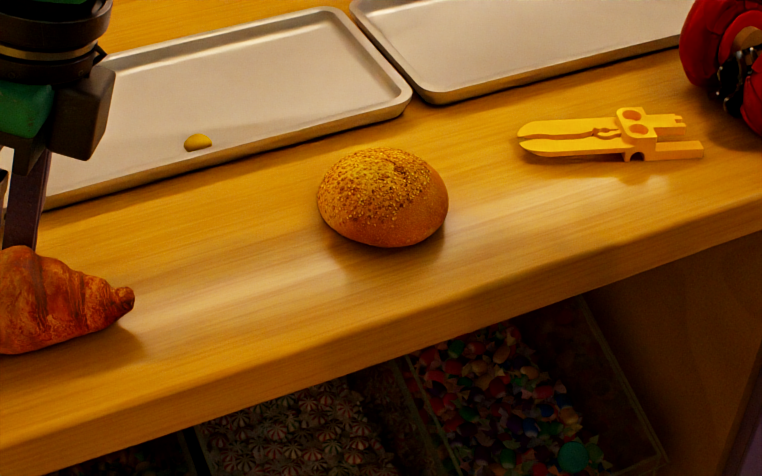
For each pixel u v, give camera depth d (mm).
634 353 1028
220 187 663
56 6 448
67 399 533
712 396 924
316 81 747
